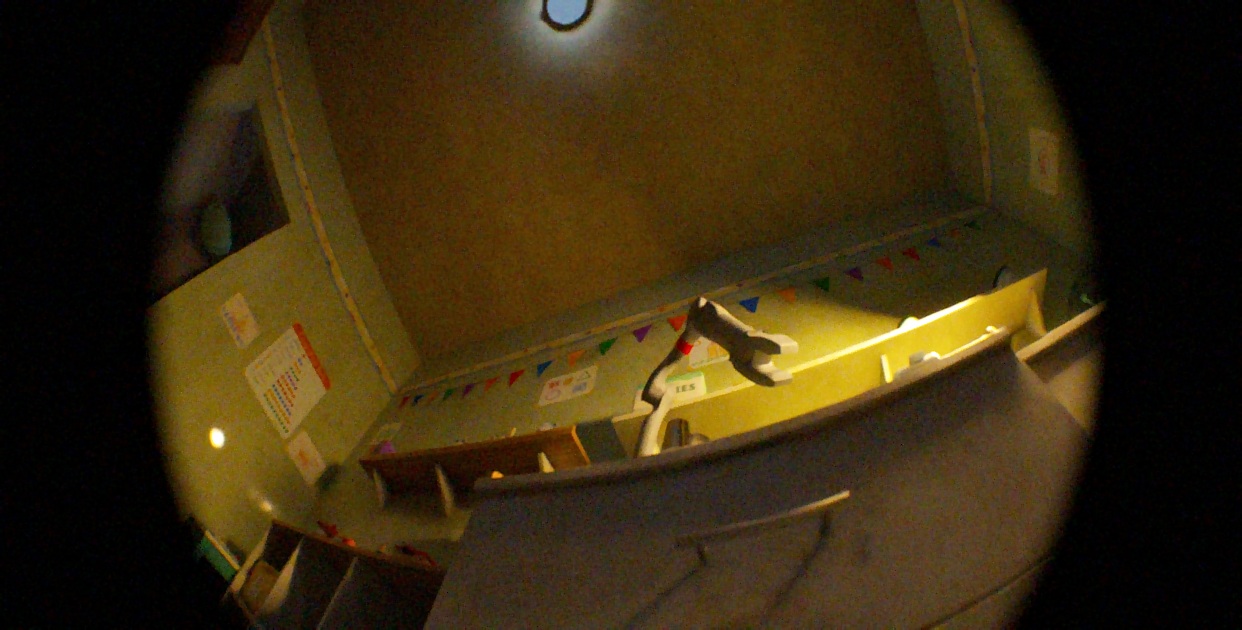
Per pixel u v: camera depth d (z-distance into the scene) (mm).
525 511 484
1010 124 1069
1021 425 233
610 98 2100
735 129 2079
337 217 2410
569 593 350
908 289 1339
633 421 1133
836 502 279
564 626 314
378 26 1926
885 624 191
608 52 1976
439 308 2883
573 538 419
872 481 313
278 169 1801
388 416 2403
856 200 2115
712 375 1486
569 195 2389
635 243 2469
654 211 2366
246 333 1473
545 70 2058
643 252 2487
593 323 2348
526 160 2321
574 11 1811
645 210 2371
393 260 2758
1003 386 284
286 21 1674
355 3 1822
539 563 398
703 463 451
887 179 2007
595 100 2115
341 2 1806
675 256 2469
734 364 762
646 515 414
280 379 1688
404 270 2783
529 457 1241
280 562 874
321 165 2243
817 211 2199
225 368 1276
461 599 371
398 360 2875
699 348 1678
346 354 2328
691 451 458
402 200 2528
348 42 1974
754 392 1039
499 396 2020
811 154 2056
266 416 1515
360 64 2062
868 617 205
